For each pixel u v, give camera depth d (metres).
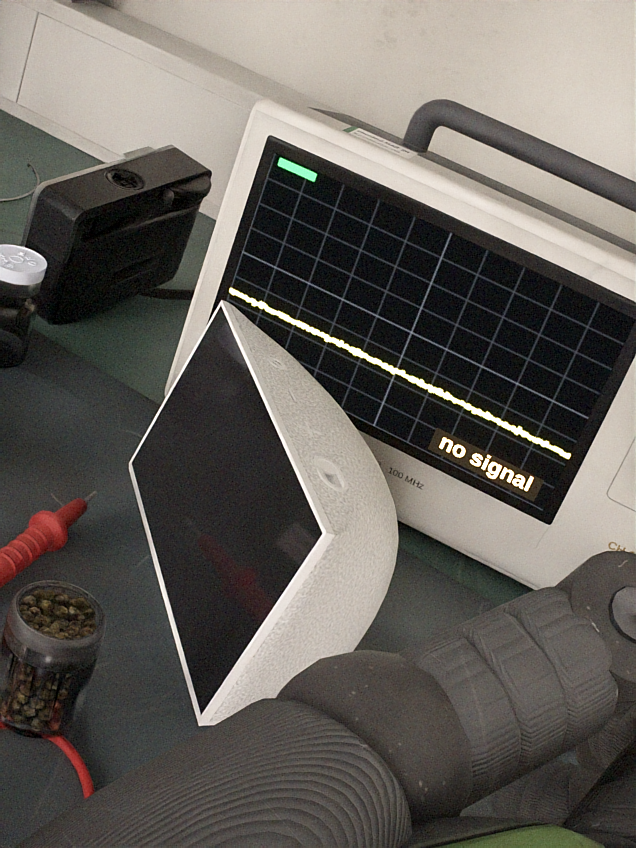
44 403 0.542
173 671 0.421
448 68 0.751
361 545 0.395
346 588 0.402
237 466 0.431
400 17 0.756
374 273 0.504
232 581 0.409
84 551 0.462
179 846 0.097
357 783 0.108
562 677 0.129
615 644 0.134
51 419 0.532
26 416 0.528
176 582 0.444
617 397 0.485
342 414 0.458
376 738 0.115
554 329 0.483
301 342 0.527
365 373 0.521
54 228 0.577
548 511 0.511
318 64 0.791
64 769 0.366
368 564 0.407
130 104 0.802
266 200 0.511
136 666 0.417
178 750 0.112
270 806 0.102
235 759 0.107
